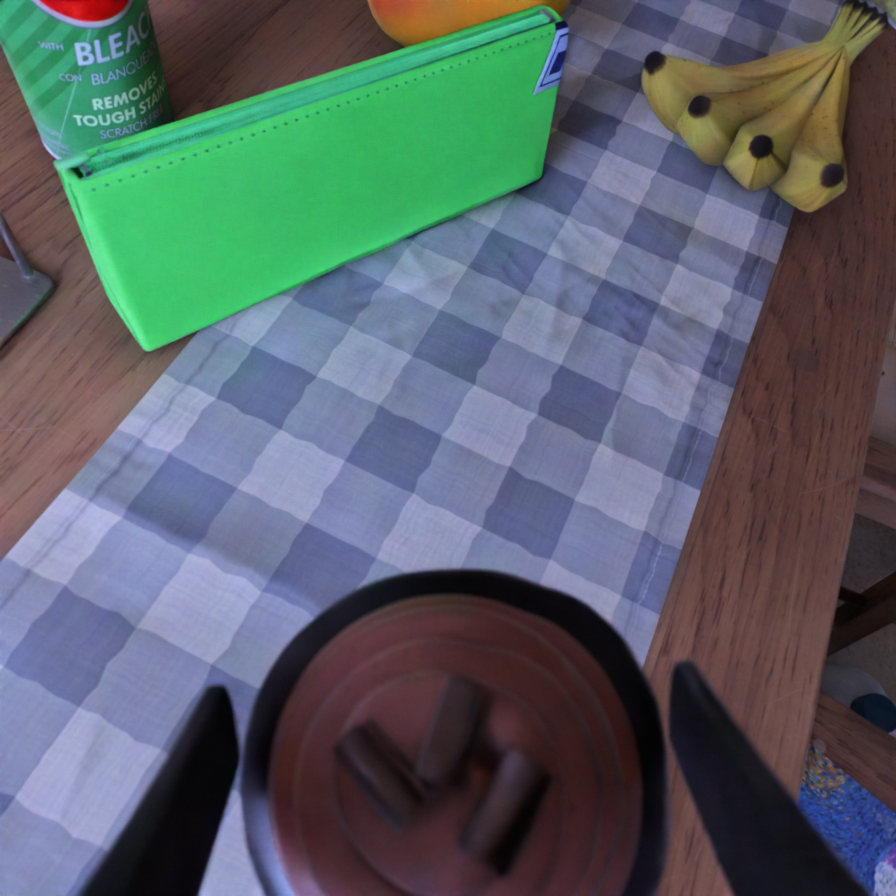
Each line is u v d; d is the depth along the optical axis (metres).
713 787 0.093
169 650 0.265
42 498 0.286
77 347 0.320
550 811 0.088
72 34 0.307
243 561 0.284
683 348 0.366
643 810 0.106
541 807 0.084
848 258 0.415
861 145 0.468
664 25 0.500
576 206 0.403
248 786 0.111
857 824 0.553
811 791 0.560
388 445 0.317
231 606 0.276
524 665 0.099
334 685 0.102
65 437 0.299
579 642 0.113
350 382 0.329
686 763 0.104
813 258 0.411
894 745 0.588
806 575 0.316
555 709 0.096
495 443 0.325
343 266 0.361
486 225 0.387
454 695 0.089
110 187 0.255
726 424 0.348
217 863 0.237
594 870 0.096
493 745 0.090
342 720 0.096
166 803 0.084
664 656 0.290
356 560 0.291
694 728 0.100
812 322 0.388
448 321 0.353
